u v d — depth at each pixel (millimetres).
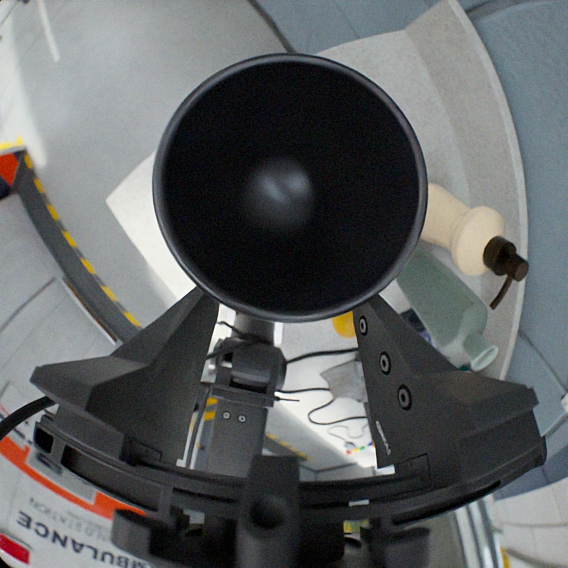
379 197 102
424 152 243
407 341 68
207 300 91
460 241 171
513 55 78
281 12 450
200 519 137
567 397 145
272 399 213
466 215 168
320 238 134
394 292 343
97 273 1273
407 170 78
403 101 212
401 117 65
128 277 1293
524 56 68
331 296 86
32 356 814
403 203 84
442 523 2764
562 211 127
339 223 128
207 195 109
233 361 222
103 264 1242
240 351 231
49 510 348
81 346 1206
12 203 858
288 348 394
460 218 175
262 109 91
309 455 2658
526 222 182
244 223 137
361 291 79
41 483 431
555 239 152
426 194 73
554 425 173
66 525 365
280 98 85
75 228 1109
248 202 140
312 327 372
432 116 218
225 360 274
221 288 72
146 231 288
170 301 1383
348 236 119
